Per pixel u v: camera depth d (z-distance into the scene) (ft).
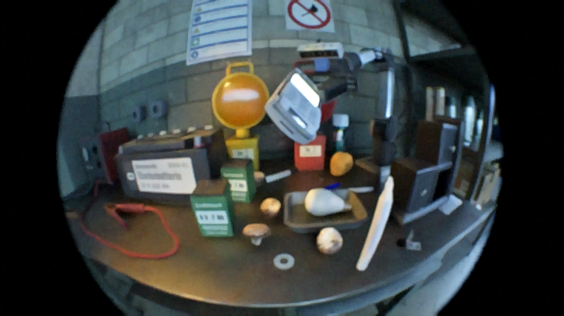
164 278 0.583
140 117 2.043
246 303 0.542
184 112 2.261
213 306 1.897
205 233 0.959
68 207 0.724
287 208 1.151
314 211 1.094
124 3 1.367
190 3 1.695
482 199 1.579
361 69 2.218
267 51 2.097
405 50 2.037
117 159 1.141
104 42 1.571
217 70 2.127
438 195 1.032
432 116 2.071
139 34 1.721
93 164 1.373
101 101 1.970
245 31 1.968
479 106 2.452
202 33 1.911
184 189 1.262
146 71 1.982
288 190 1.584
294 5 1.862
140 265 0.606
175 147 1.160
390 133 1.697
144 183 1.227
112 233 0.764
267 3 1.841
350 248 0.843
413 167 0.929
